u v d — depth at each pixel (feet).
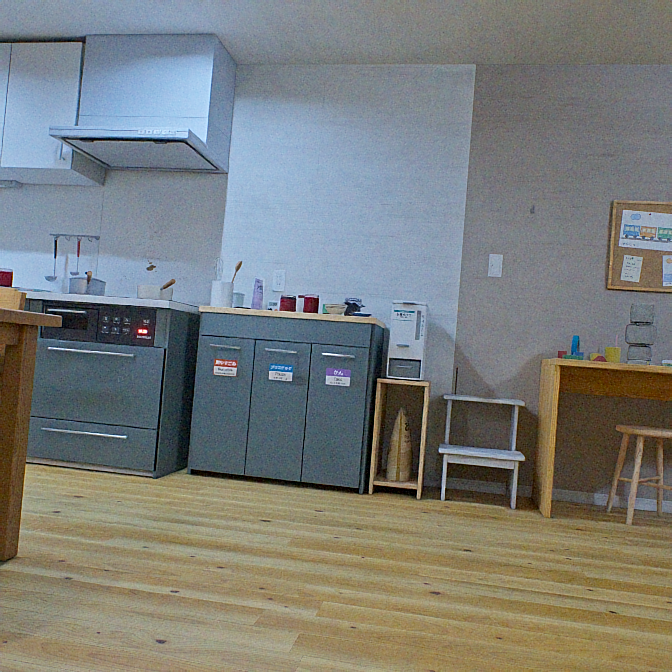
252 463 10.681
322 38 11.286
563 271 11.376
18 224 13.209
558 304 11.368
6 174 12.601
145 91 11.578
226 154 12.357
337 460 10.445
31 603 5.176
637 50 10.836
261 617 5.262
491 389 11.502
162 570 6.172
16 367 6.106
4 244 13.245
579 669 4.783
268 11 10.537
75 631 4.744
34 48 12.029
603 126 11.360
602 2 9.538
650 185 11.189
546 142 11.513
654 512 10.852
